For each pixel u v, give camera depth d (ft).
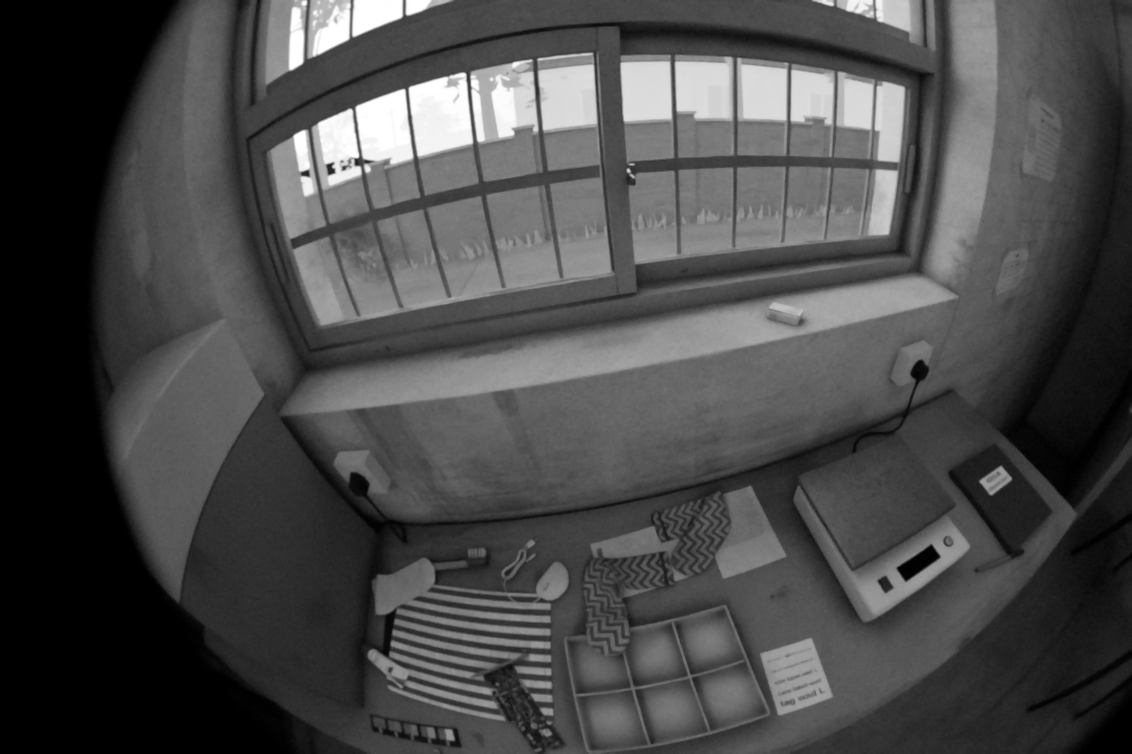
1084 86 1.726
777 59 1.799
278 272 1.317
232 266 0.971
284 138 1.043
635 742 0.884
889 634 1.273
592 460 2.008
